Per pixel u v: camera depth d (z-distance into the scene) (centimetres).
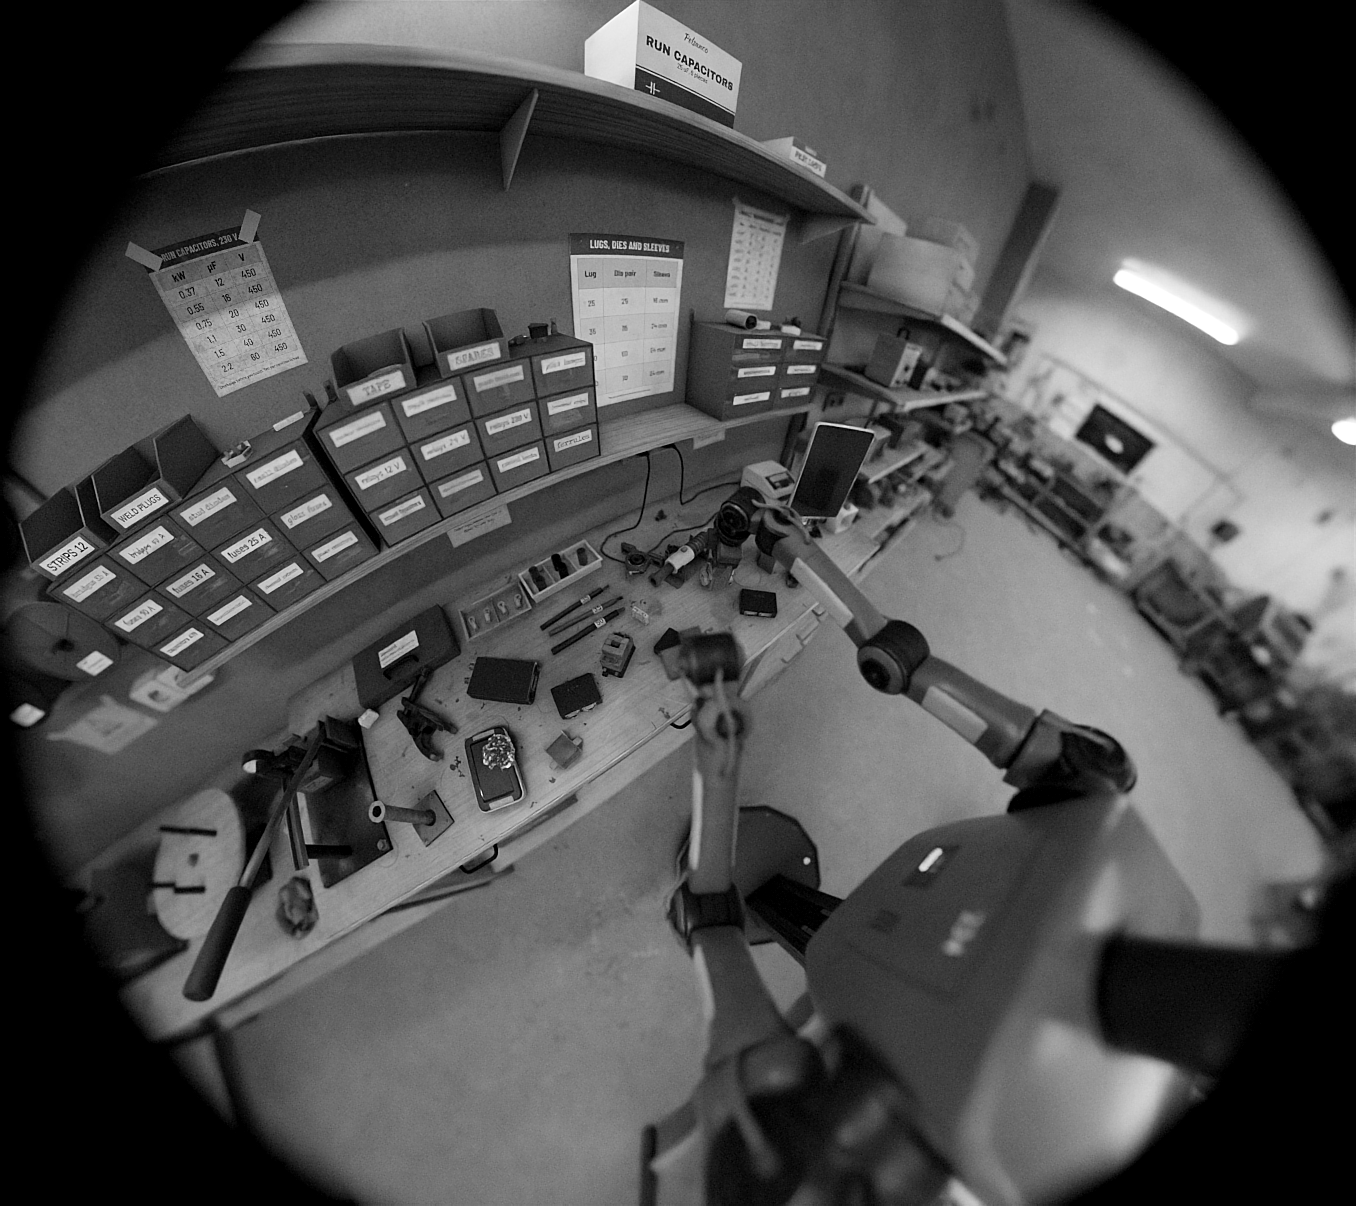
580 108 18.5
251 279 14.4
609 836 114.2
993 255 129.7
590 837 112.8
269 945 22.1
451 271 32.5
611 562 88.2
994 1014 7.3
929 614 208.2
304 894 30.1
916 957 14.5
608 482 89.7
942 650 189.9
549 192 31.6
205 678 29.2
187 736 29.6
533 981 72.8
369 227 20.7
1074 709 166.8
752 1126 7.1
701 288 62.8
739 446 117.4
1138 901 8.5
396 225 22.8
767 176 38.6
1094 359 216.3
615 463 86.7
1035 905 11.2
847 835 121.2
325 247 18.6
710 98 21.7
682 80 18.5
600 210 38.3
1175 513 201.3
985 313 137.3
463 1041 51.7
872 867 111.8
